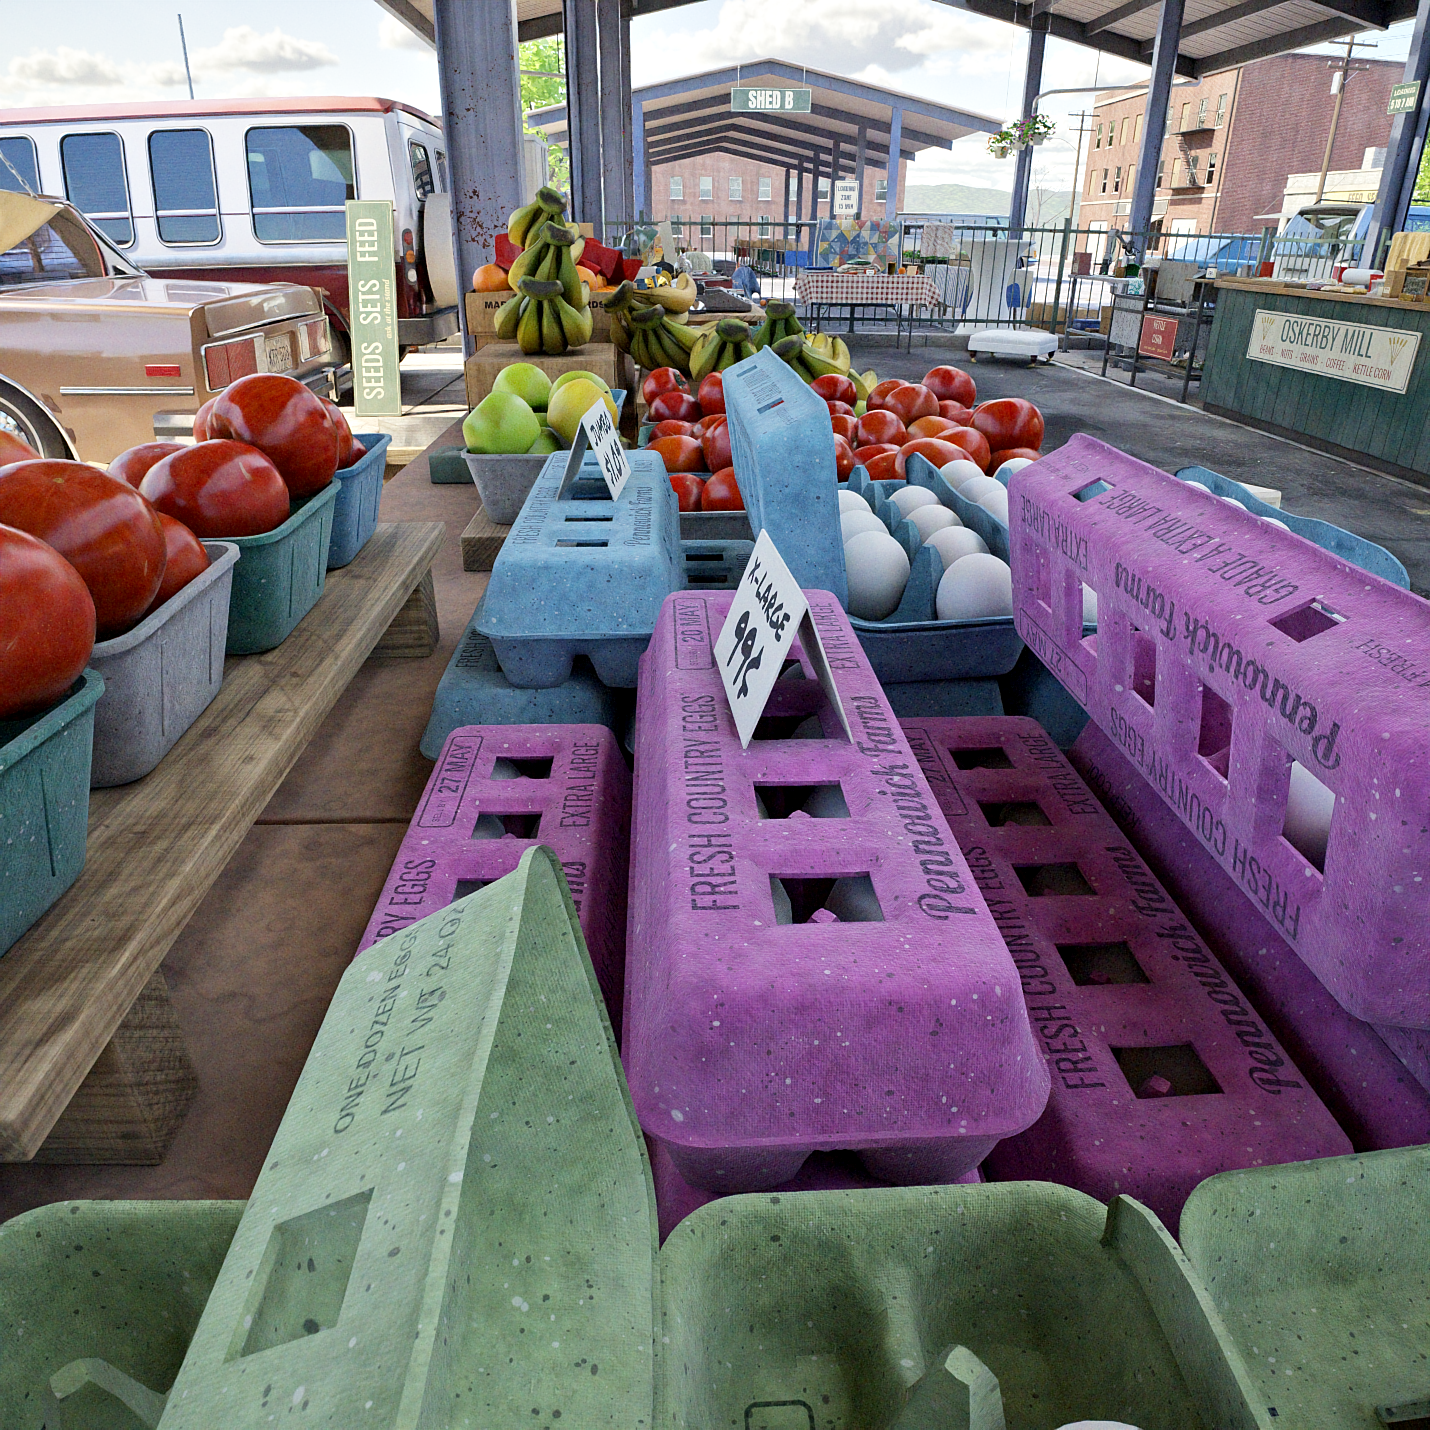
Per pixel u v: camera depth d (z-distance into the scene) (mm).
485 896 148
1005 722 498
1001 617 504
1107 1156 260
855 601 563
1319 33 13103
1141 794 445
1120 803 459
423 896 364
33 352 3513
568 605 496
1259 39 14487
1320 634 249
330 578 660
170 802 398
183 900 351
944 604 520
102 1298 209
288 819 543
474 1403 165
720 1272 211
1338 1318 217
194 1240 206
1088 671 390
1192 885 396
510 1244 192
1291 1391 203
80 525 343
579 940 178
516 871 151
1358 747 220
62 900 337
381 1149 109
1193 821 316
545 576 494
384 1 12054
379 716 657
